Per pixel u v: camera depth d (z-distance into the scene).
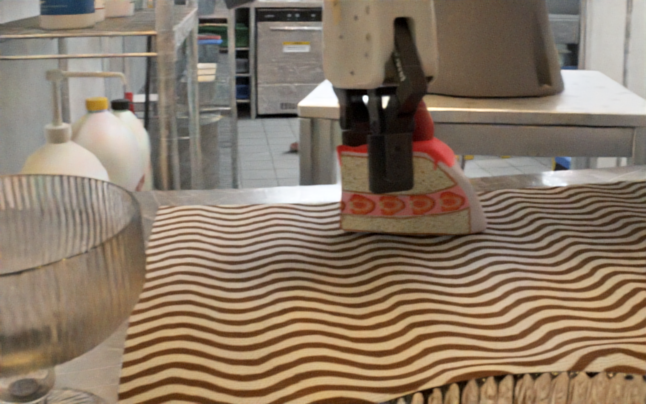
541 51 0.913
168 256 0.435
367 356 0.331
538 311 0.385
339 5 0.481
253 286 0.402
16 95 1.238
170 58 0.911
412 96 0.441
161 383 0.288
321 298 0.393
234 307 0.372
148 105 2.149
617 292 0.409
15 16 1.230
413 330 0.359
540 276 0.435
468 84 0.864
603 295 0.406
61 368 0.287
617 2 2.629
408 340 0.349
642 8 2.465
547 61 0.912
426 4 0.462
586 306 0.391
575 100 0.871
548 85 0.911
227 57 4.360
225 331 0.344
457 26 0.878
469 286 0.418
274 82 5.337
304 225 0.513
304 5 5.225
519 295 0.406
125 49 2.302
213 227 0.497
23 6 1.285
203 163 2.812
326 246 0.474
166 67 0.913
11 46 1.206
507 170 4.104
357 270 0.436
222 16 2.623
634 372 0.312
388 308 0.385
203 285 0.397
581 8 2.903
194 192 0.579
